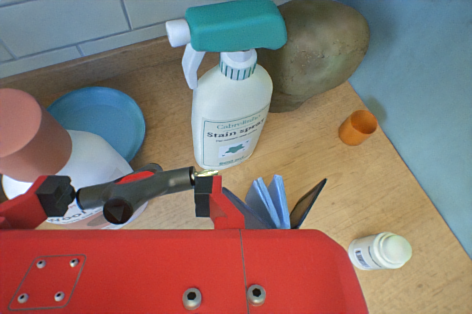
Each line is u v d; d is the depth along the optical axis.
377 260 0.335
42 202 0.152
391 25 0.400
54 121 0.197
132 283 0.100
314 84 0.320
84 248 0.111
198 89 0.276
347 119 0.440
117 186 0.158
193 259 0.108
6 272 0.102
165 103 0.462
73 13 0.360
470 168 0.368
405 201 0.435
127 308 0.093
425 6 0.349
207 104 0.274
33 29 0.356
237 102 0.273
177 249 0.111
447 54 0.345
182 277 0.102
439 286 0.392
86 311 0.092
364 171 0.448
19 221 0.145
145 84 0.473
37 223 0.154
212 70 0.270
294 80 0.317
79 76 0.440
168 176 0.169
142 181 0.161
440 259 0.406
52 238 0.114
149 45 0.445
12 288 0.098
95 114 0.439
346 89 0.506
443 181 0.411
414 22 0.369
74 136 0.231
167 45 0.460
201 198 0.153
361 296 0.095
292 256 0.110
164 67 0.489
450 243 0.417
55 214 0.158
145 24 0.418
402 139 0.453
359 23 0.298
